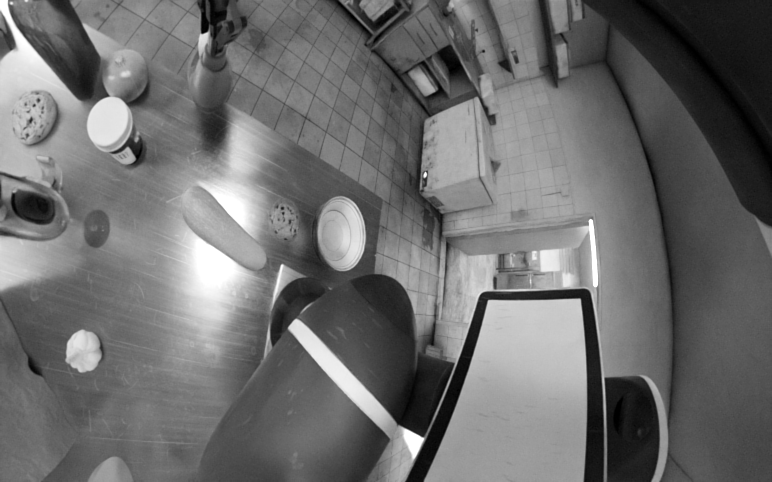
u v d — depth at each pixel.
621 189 1.161
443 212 2.596
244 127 0.337
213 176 0.285
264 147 0.384
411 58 1.827
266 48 0.929
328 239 0.487
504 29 1.640
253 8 0.779
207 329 0.260
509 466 0.096
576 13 0.925
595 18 0.956
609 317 1.114
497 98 2.442
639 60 0.665
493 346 0.189
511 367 0.160
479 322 0.222
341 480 0.092
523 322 0.188
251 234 0.362
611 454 0.057
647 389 0.056
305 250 0.475
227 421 0.084
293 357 0.122
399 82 2.168
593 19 0.979
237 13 0.102
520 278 4.350
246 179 0.351
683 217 0.518
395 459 1.751
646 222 0.929
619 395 0.075
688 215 0.465
